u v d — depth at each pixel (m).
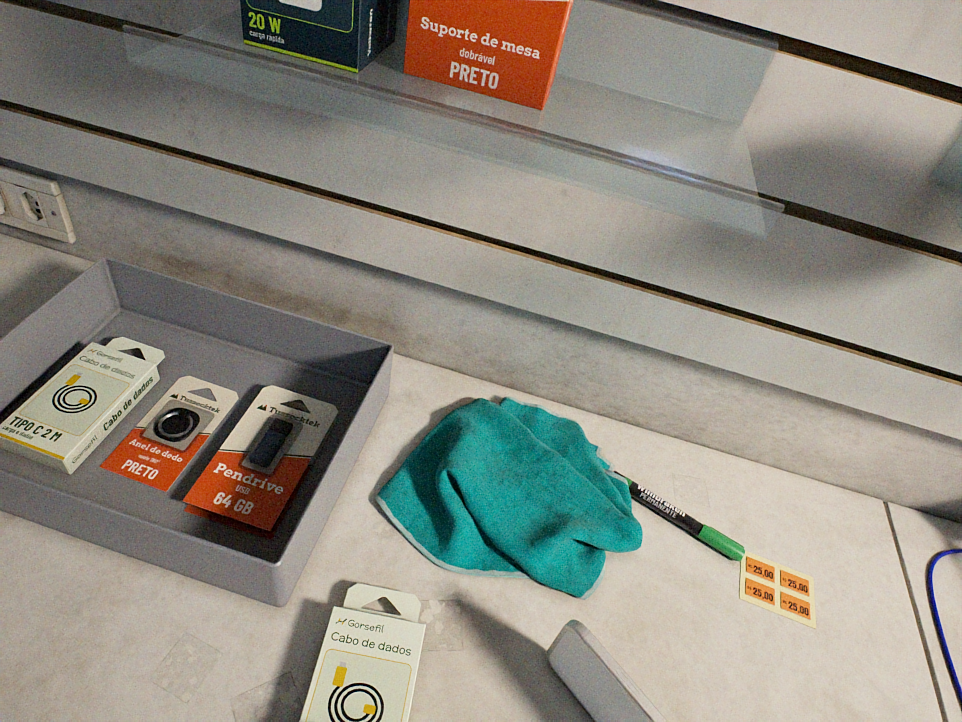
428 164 0.477
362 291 0.606
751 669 0.471
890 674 0.486
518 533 0.501
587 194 0.462
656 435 0.631
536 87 0.343
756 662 0.475
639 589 0.504
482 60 0.341
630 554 0.526
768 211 0.437
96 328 0.593
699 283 0.489
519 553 0.488
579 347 0.587
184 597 0.436
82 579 0.431
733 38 0.374
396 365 0.637
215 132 0.503
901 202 0.409
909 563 0.569
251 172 0.537
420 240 0.527
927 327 0.465
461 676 0.432
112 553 0.449
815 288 0.467
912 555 0.576
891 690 0.476
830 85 0.374
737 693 0.455
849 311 0.473
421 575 0.480
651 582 0.510
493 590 0.482
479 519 0.503
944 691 0.483
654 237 0.472
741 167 0.421
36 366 0.529
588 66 0.402
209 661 0.409
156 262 0.649
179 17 0.445
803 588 0.529
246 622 0.432
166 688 0.393
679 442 0.629
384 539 0.496
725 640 0.484
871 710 0.462
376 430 0.573
